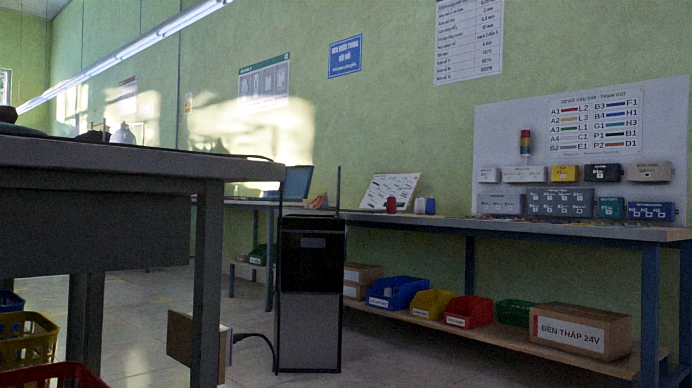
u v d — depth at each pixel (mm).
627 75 2400
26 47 10797
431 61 3269
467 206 3029
